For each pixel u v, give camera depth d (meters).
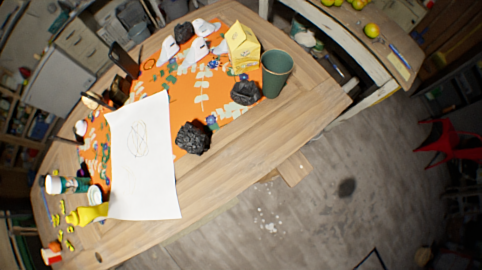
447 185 0.894
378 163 1.055
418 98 1.191
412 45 0.399
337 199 1.014
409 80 0.358
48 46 0.566
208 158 0.394
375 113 1.160
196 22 0.434
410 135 1.092
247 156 0.384
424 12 0.534
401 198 0.957
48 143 1.245
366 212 0.967
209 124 0.416
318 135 0.947
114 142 0.415
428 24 0.698
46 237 0.291
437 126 1.064
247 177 0.372
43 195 0.360
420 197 0.928
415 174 0.994
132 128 0.423
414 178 0.986
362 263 0.849
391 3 0.802
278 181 1.068
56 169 0.401
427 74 1.111
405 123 1.125
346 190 1.025
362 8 0.420
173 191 0.367
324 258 0.903
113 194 0.358
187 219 0.351
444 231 0.734
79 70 1.075
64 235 0.321
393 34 0.408
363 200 0.994
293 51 0.456
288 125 0.398
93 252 0.310
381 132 1.116
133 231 0.340
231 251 0.957
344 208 0.992
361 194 1.007
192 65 0.466
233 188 0.367
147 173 0.389
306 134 0.391
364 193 1.007
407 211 0.916
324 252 0.917
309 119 0.400
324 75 0.432
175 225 0.347
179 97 0.439
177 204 0.359
